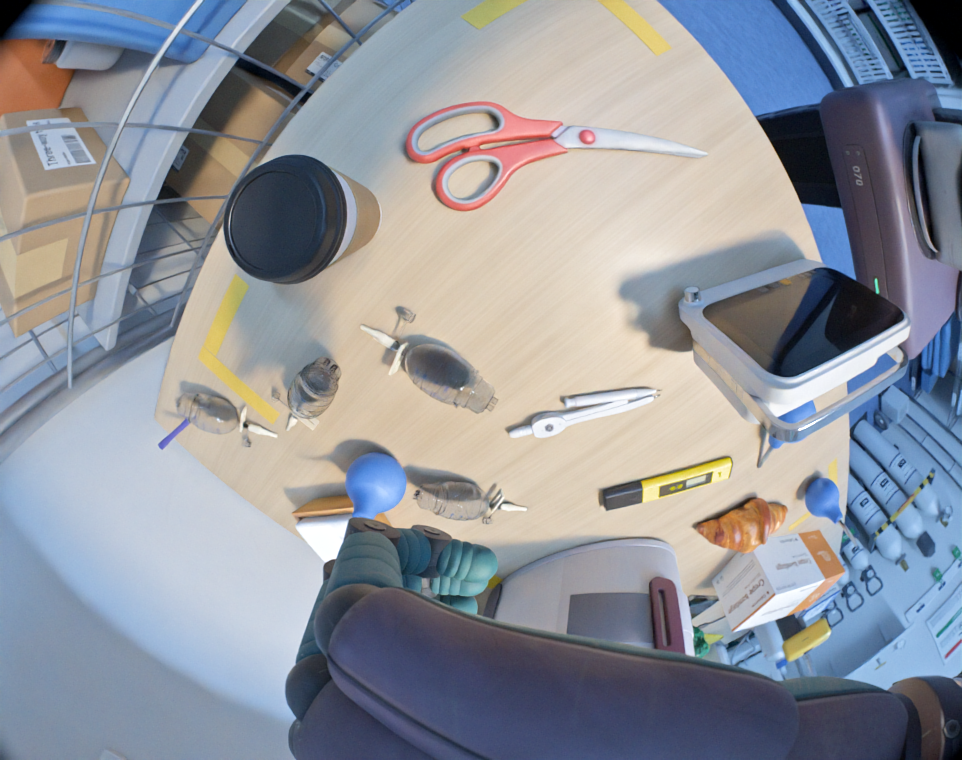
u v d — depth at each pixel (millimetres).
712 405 276
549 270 230
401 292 244
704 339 197
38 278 119
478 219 214
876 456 1024
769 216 183
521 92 164
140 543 243
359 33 190
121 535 228
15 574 88
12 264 82
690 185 185
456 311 250
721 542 329
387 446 318
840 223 732
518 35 139
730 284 212
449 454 318
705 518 356
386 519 364
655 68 139
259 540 375
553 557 384
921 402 871
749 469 314
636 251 216
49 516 157
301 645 53
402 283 240
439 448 316
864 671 500
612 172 189
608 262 223
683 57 128
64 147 86
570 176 194
